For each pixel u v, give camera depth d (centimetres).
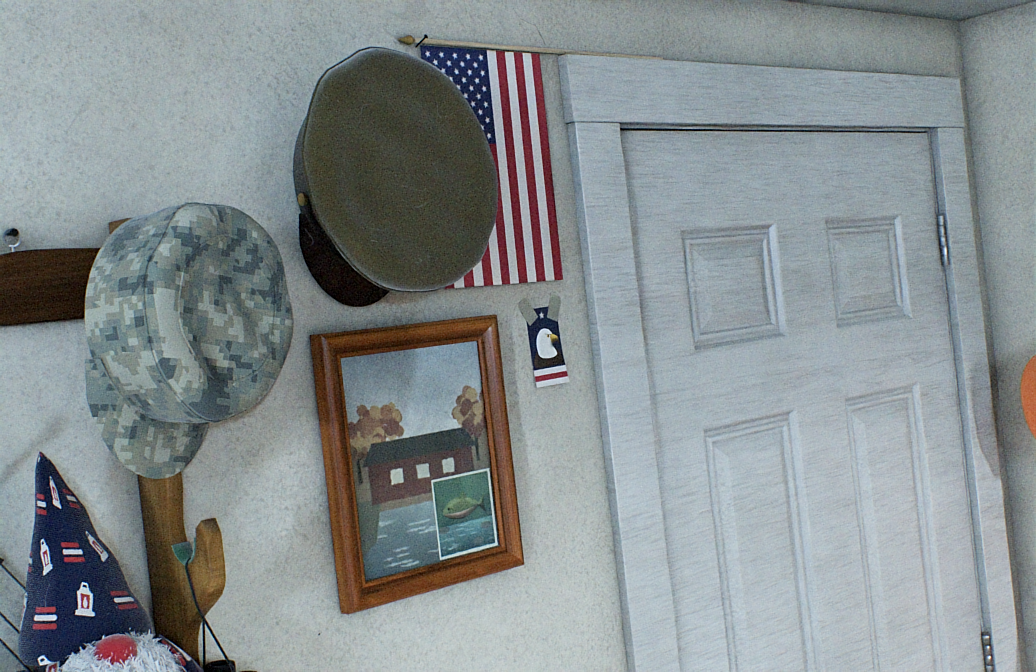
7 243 131.1
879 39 234.8
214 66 147.5
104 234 137.8
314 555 151.9
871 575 224.3
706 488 196.9
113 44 139.8
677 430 193.6
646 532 185.5
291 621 149.3
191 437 131.5
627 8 192.4
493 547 167.6
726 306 202.8
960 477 243.0
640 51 193.6
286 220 152.3
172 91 143.9
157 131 142.4
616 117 186.6
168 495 133.9
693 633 193.0
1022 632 253.9
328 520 153.4
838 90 222.4
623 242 186.2
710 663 195.0
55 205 134.5
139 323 119.4
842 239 225.0
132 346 120.2
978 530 243.9
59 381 133.6
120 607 123.0
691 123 197.6
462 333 165.5
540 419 176.0
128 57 140.8
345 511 151.9
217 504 144.2
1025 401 233.0
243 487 146.5
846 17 228.6
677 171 197.3
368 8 161.9
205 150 146.1
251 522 146.8
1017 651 249.0
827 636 213.9
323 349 151.6
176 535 134.6
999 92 248.4
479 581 167.5
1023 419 250.8
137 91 141.2
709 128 202.8
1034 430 232.5
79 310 133.5
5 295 128.7
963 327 243.9
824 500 215.7
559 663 175.4
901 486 230.6
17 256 129.8
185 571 132.5
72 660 118.1
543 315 177.6
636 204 191.0
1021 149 246.3
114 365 122.5
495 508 168.3
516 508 168.8
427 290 149.5
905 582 229.5
